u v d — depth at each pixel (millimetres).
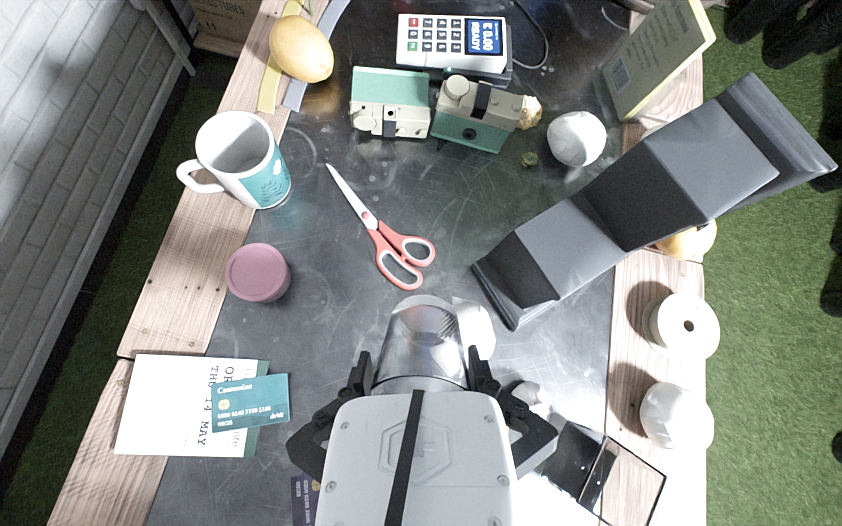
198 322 421
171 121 1432
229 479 387
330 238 464
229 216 456
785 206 1688
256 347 422
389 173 495
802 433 1416
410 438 178
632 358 470
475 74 519
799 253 1621
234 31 1381
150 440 380
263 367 409
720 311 1509
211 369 403
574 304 479
